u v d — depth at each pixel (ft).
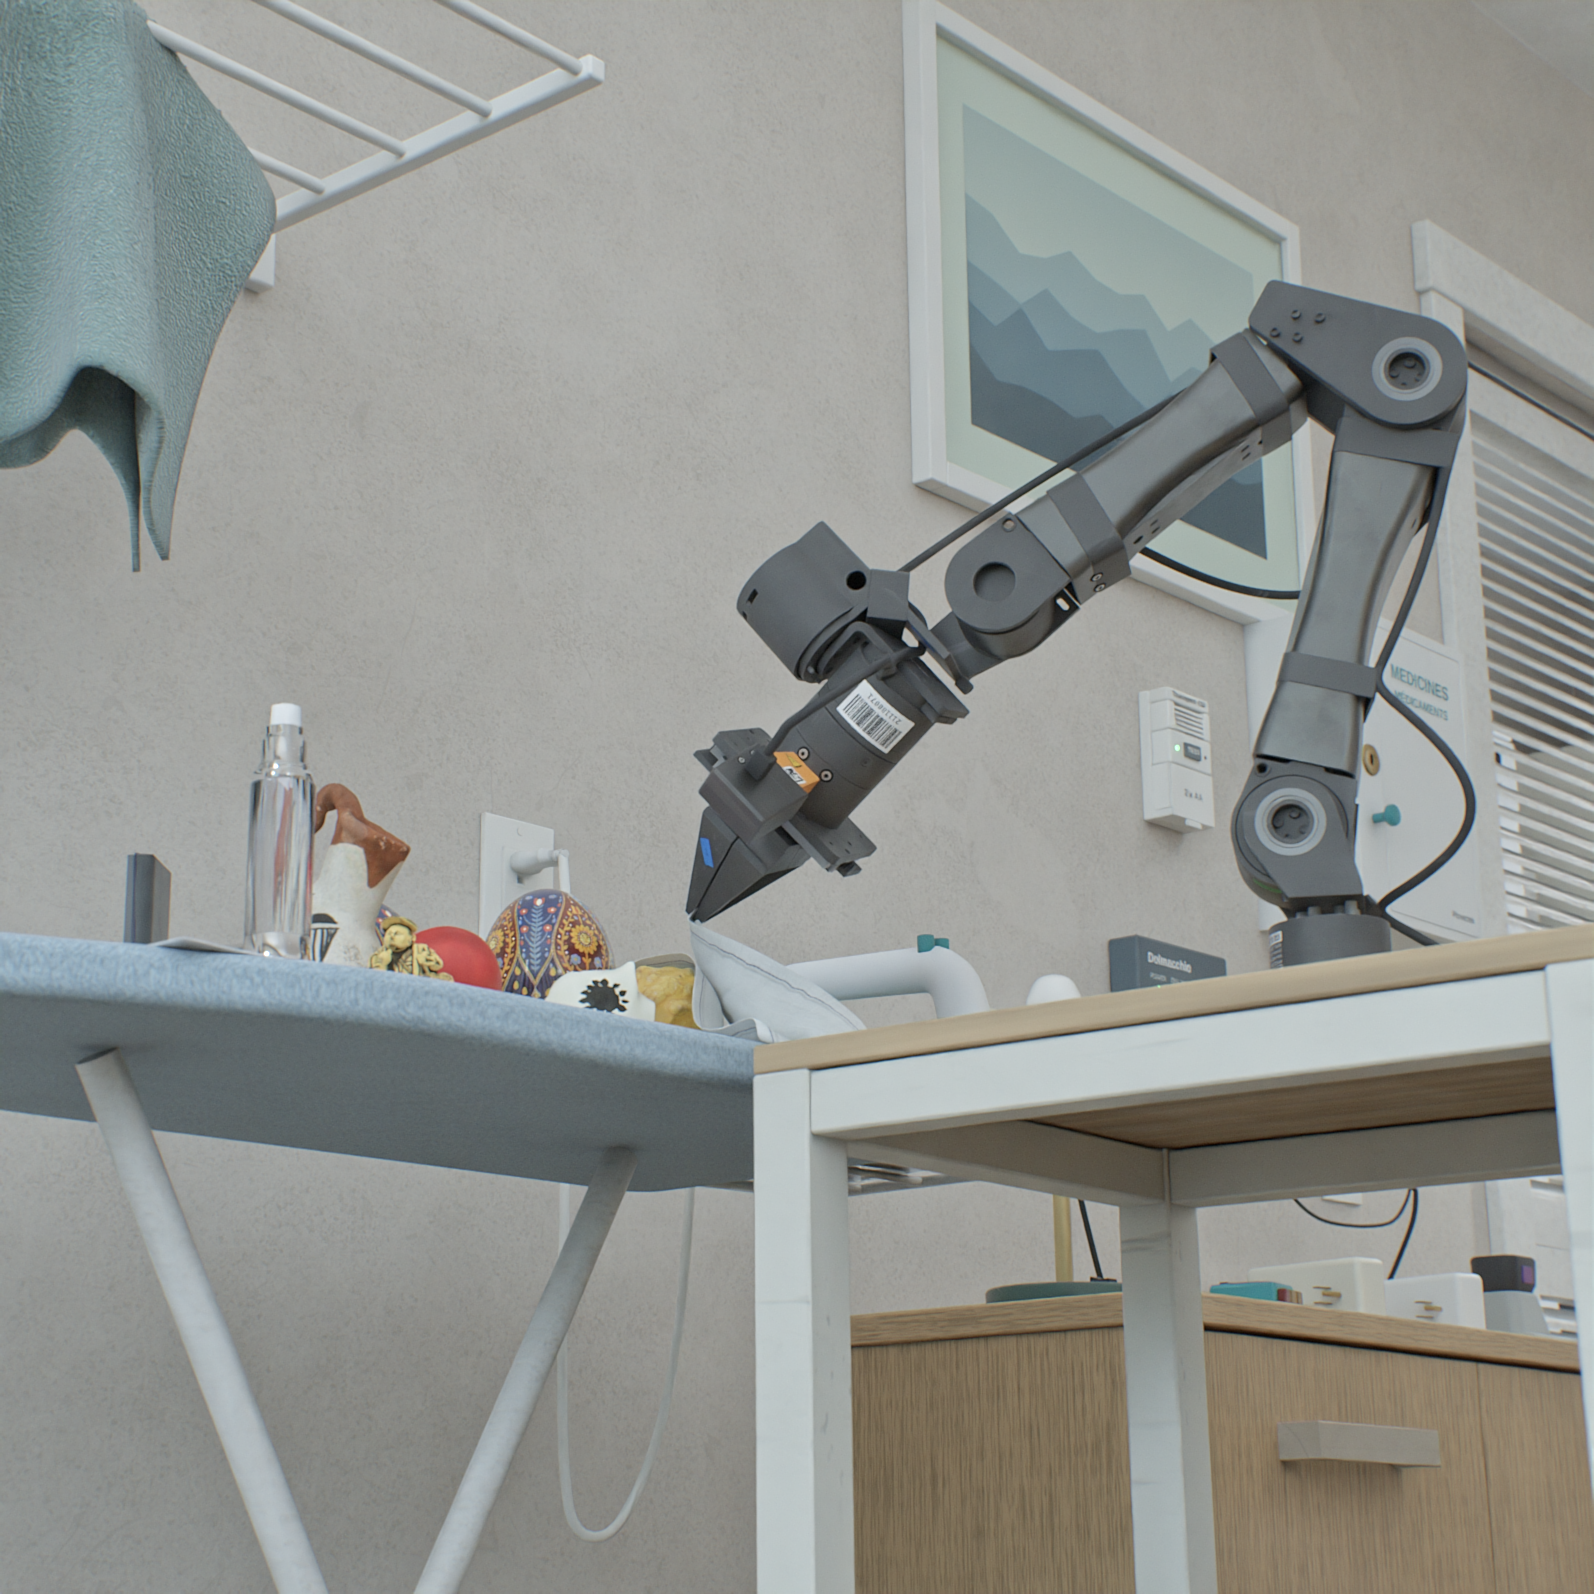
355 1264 6.510
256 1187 6.343
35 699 6.146
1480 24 12.254
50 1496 5.831
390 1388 6.522
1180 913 9.314
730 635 7.886
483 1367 6.738
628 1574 6.965
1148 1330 5.928
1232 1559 7.051
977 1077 4.855
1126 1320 5.962
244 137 6.890
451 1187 6.764
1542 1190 11.065
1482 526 18.117
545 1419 6.854
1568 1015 4.258
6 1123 5.906
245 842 6.494
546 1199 6.984
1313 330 5.424
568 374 7.588
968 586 5.468
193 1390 6.127
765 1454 4.949
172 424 5.792
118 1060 4.765
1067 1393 7.188
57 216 5.531
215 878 6.413
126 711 6.316
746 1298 7.449
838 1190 5.078
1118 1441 7.067
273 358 6.826
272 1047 4.803
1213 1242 9.104
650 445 7.782
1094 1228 8.644
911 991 6.457
